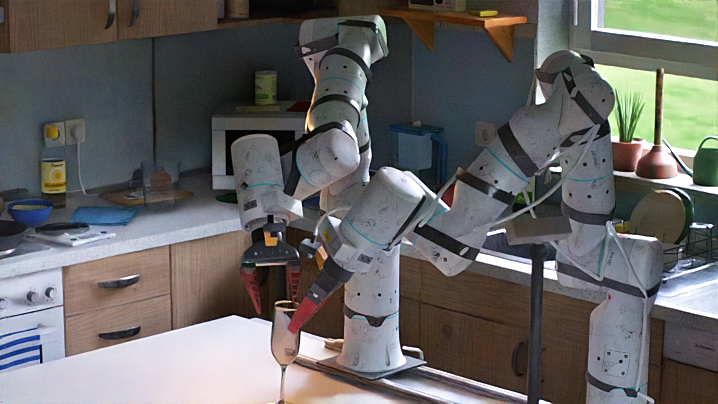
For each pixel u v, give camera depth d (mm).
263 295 5716
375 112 6154
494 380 5130
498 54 5701
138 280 5316
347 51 3815
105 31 5418
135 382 4043
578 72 3330
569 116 3312
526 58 5618
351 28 3895
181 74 6093
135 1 5431
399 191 3312
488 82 5751
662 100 5319
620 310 3518
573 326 4881
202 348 4307
